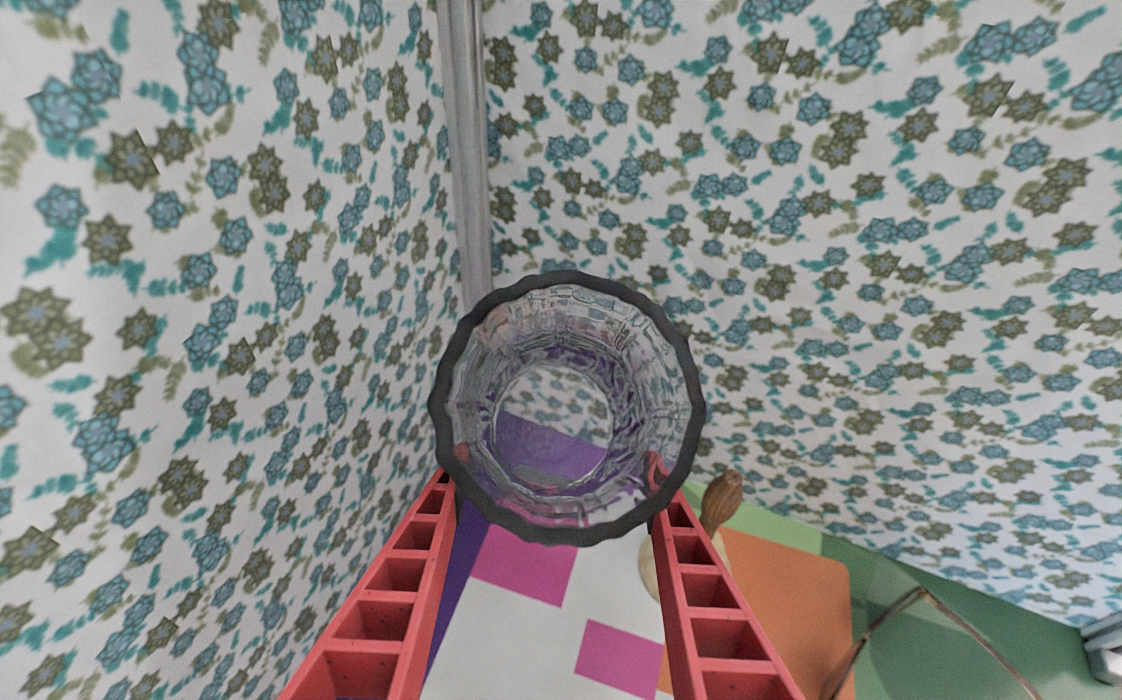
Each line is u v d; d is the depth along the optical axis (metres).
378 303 0.357
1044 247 0.293
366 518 0.440
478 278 0.453
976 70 0.255
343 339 0.334
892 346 0.369
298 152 0.254
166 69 0.188
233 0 0.202
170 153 0.199
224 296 0.241
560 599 0.476
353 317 0.336
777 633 0.466
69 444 0.198
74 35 0.161
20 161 0.159
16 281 0.167
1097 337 0.314
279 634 0.373
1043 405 0.355
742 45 0.285
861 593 0.495
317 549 0.384
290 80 0.237
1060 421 0.358
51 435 0.191
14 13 0.147
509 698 0.425
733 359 0.430
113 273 0.193
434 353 0.460
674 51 0.299
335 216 0.292
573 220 0.401
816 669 0.449
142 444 0.226
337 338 0.328
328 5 0.243
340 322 0.325
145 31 0.178
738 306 0.395
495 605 0.470
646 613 0.471
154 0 0.178
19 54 0.151
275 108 0.235
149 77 0.184
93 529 0.218
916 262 0.325
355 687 0.133
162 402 0.229
